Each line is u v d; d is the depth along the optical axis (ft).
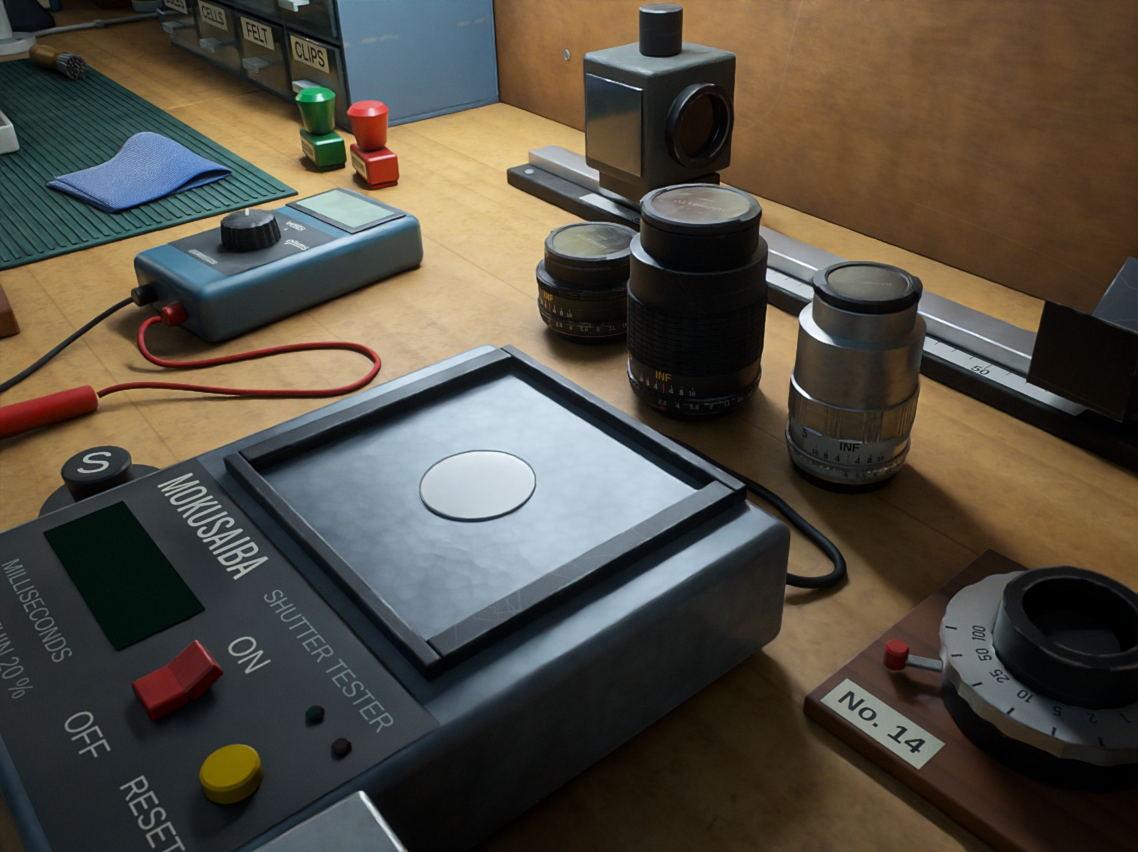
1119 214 1.744
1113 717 0.965
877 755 1.040
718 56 2.038
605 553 1.025
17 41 3.860
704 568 1.033
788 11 2.153
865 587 1.272
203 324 1.821
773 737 1.082
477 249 2.190
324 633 0.968
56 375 1.779
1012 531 1.355
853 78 2.080
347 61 2.784
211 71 3.554
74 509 1.142
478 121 2.971
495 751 0.909
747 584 1.072
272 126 2.986
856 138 2.125
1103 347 1.414
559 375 1.324
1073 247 1.830
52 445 1.593
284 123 3.008
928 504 1.408
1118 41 1.651
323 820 0.659
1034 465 1.478
